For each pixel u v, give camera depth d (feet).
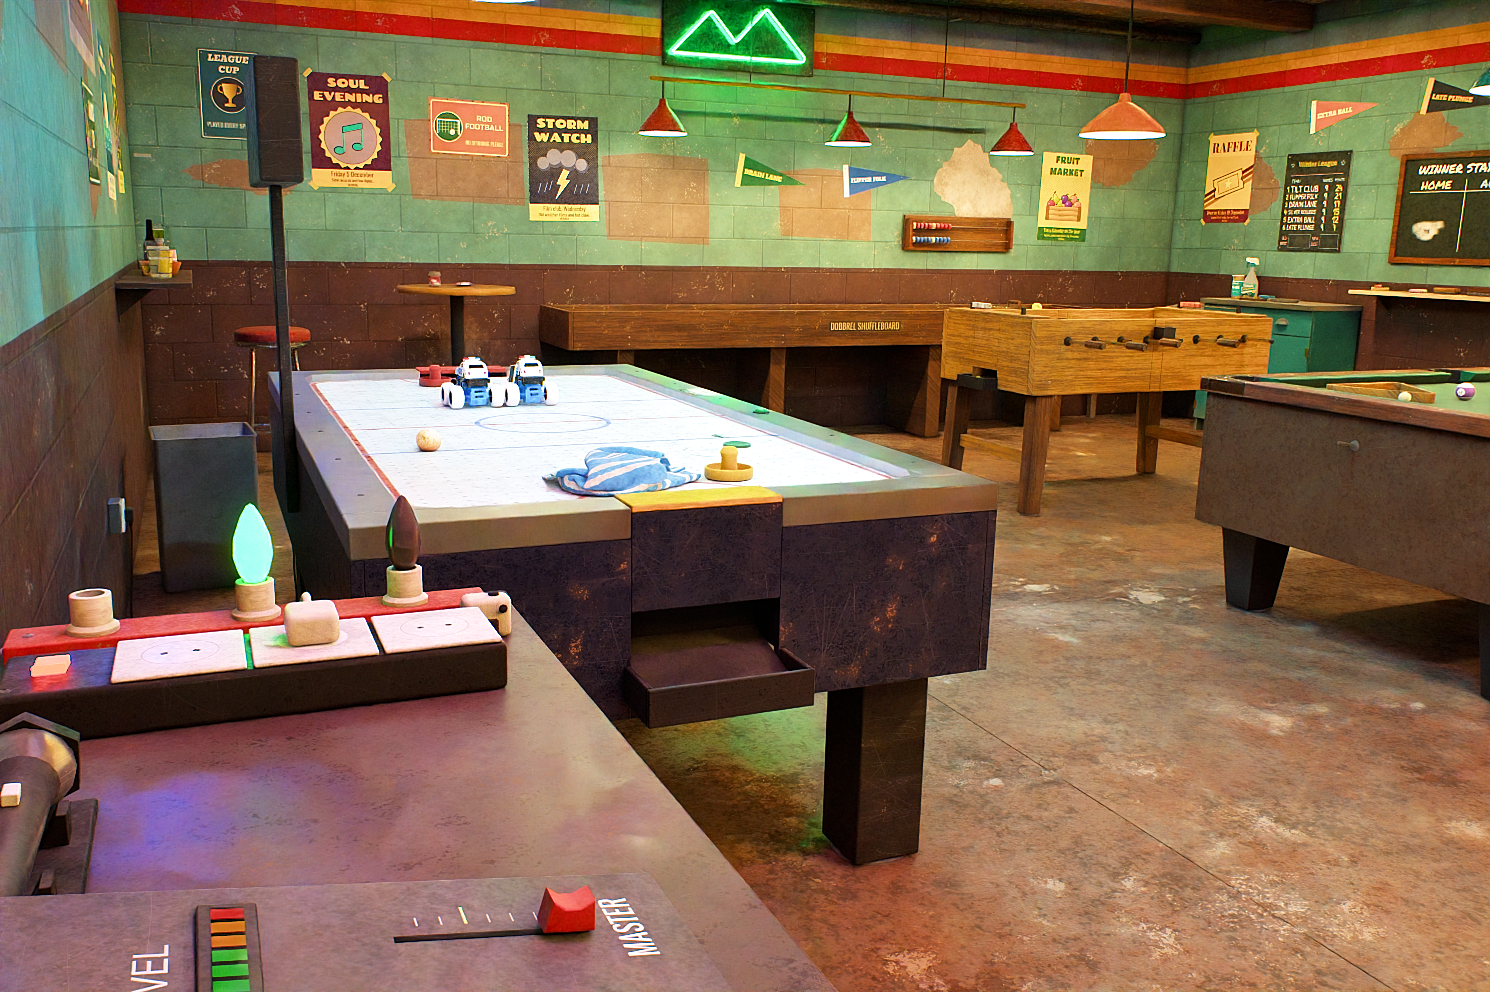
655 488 7.269
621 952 1.664
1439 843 8.652
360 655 2.876
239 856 2.195
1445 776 9.760
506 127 23.179
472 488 7.299
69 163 10.156
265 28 21.267
